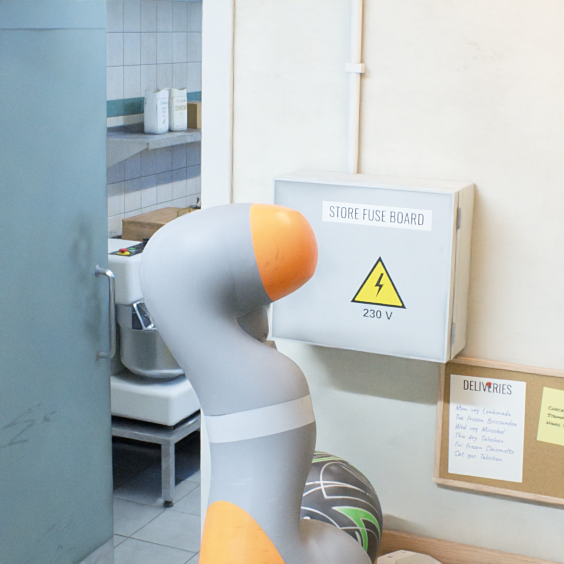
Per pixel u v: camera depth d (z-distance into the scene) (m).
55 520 3.358
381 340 2.019
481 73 1.983
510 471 2.090
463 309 2.043
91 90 3.308
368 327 2.025
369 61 2.062
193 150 5.896
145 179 5.487
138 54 5.301
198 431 5.550
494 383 2.069
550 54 1.928
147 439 4.638
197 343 1.375
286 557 1.340
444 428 2.127
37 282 3.150
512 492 2.094
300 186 2.025
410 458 2.183
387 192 1.961
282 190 2.041
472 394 2.091
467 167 2.027
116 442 5.379
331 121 2.115
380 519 2.015
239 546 1.338
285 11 2.109
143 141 4.987
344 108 2.099
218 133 2.196
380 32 2.043
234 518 1.353
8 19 2.897
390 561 2.107
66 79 3.179
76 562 3.495
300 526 1.414
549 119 1.951
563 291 2.000
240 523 1.347
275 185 2.044
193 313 1.374
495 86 1.978
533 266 2.013
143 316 4.788
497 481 2.105
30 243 3.099
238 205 1.411
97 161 3.381
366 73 2.069
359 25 2.035
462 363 2.085
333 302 2.043
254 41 2.146
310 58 2.107
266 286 1.386
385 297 2.000
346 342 2.048
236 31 2.157
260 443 1.364
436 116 2.031
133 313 4.900
